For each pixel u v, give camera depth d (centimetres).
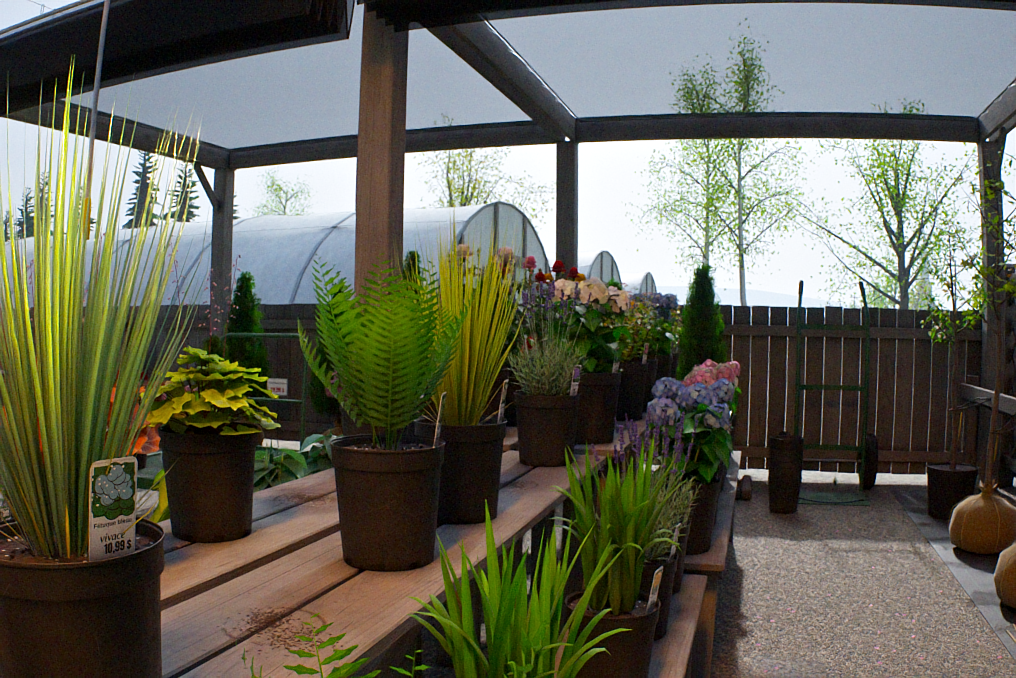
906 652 244.1
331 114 546.6
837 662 242.3
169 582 98.6
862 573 336.4
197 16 276.0
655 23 366.4
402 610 93.6
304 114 543.6
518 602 72.4
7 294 49.1
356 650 80.8
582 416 229.6
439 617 78.6
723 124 549.8
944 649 242.4
